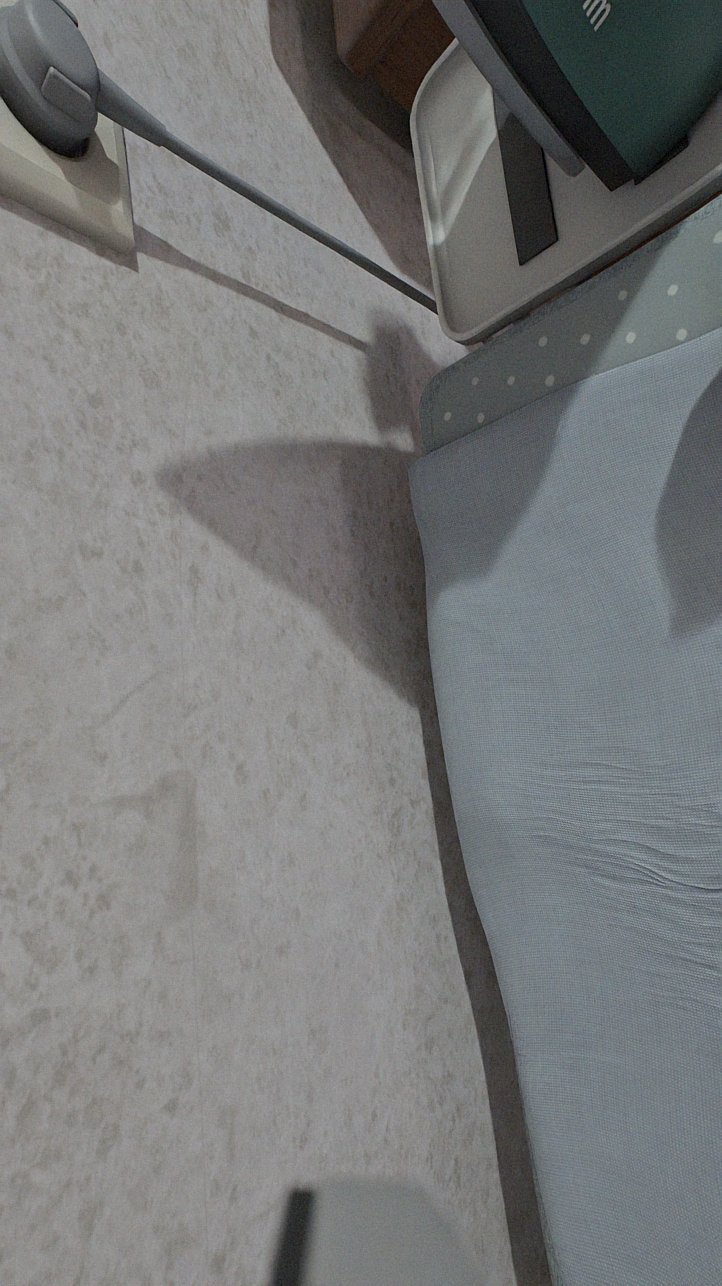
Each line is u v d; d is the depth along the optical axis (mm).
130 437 345
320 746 390
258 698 367
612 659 326
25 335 317
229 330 404
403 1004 396
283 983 344
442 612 387
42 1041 267
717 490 297
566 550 343
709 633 297
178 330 378
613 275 332
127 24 397
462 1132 408
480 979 445
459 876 450
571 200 360
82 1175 268
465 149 407
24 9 305
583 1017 331
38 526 304
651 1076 310
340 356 469
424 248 570
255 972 335
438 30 489
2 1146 253
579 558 338
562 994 338
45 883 278
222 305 404
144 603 332
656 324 316
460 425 389
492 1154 422
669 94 302
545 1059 342
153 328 367
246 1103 319
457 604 381
